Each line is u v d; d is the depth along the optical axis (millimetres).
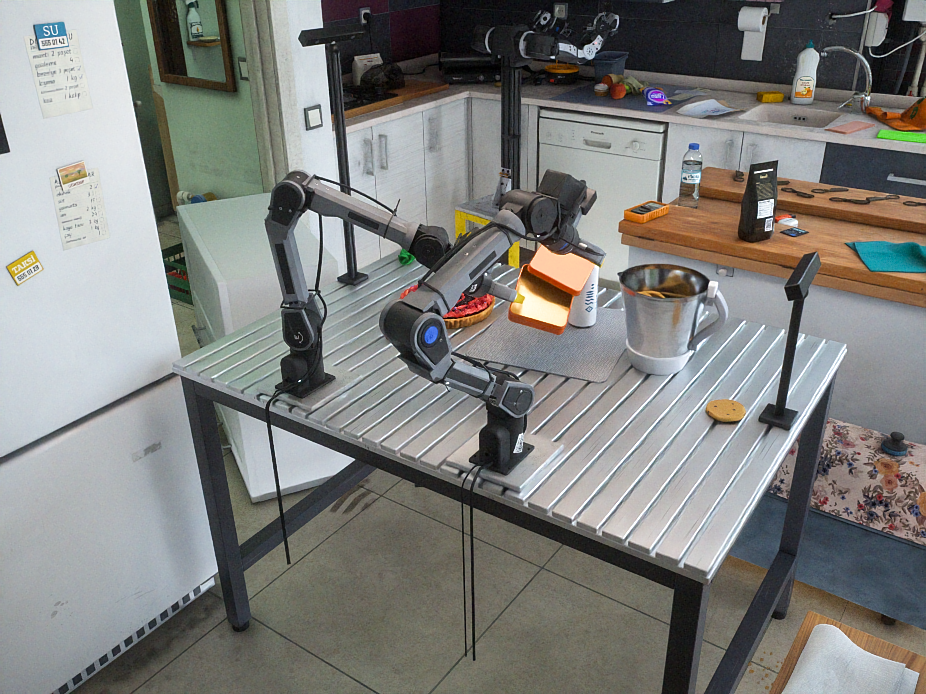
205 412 1956
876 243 2360
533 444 1572
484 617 2290
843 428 2257
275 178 3157
